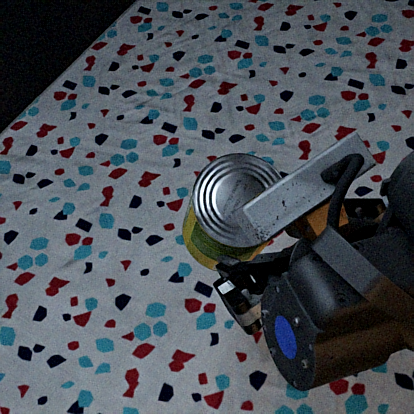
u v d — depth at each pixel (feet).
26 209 3.348
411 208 1.126
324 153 1.456
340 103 3.457
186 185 3.296
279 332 1.268
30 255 3.190
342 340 1.180
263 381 2.695
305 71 3.616
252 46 3.779
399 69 3.533
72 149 3.530
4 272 3.156
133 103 3.657
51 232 3.248
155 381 2.757
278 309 1.254
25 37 3.545
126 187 3.340
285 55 3.704
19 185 3.441
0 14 3.357
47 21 3.626
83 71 3.852
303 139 3.358
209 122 3.506
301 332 1.189
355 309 1.131
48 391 2.795
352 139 1.472
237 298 1.607
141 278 3.037
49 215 3.307
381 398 2.595
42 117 3.691
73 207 3.315
